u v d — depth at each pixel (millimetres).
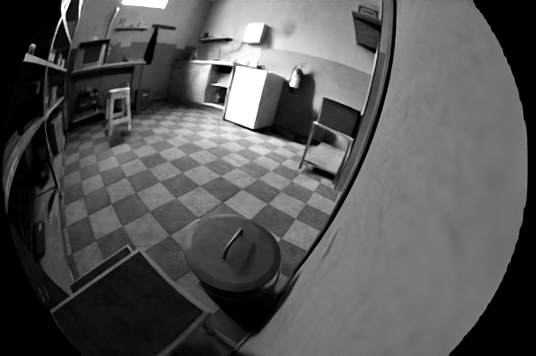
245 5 2293
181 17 2269
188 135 1792
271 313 396
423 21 64
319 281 208
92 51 1039
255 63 2632
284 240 874
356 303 73
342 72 2039
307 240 902
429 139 77
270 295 565
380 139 275
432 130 73
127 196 790
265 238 510
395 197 114
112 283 128
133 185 888
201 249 412
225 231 494
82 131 1194
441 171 53
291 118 2645
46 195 290
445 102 54
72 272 203
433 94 73
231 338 348
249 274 382
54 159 526
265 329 265
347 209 343
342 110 1361
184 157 1371
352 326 54
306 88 2384
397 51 227
